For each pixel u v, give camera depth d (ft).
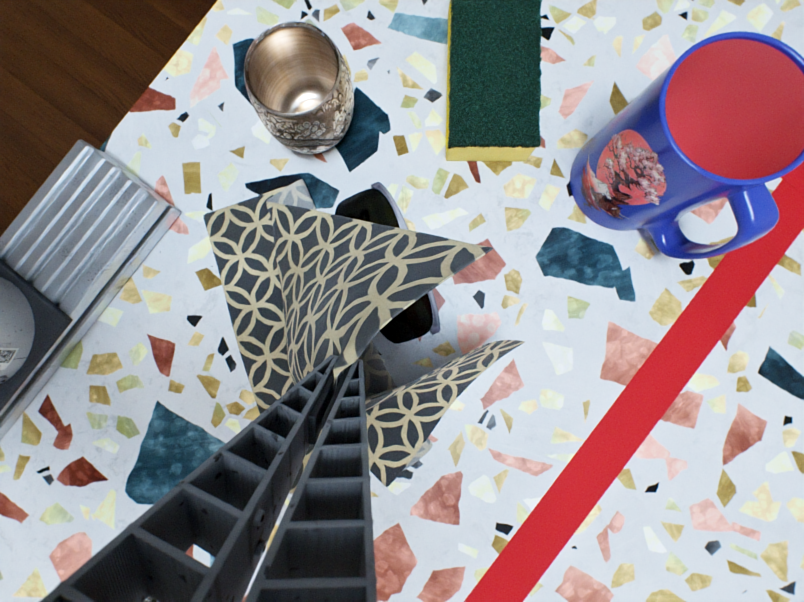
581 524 0.903
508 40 0.872
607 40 0.966
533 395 0.925
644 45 0.961
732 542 0.886
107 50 3.976
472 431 0.927
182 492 0.214
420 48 0.987
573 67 0.966
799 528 0.882
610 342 0.924
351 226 0.726
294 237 0.847
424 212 0.962
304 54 0.864
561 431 0.917
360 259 0.591
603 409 0.916
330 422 0.285
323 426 0.301
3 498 0.969
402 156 0.973
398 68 0.987
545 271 0.941
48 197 0.907
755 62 0.662
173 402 0.963
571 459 0.912
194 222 0.987
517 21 0.874
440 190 0.964
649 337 0.921
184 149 1.000
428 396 0.871
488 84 0.870
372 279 0.477
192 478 0.220
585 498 0.906
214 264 0.979
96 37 3.990
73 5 4.022
